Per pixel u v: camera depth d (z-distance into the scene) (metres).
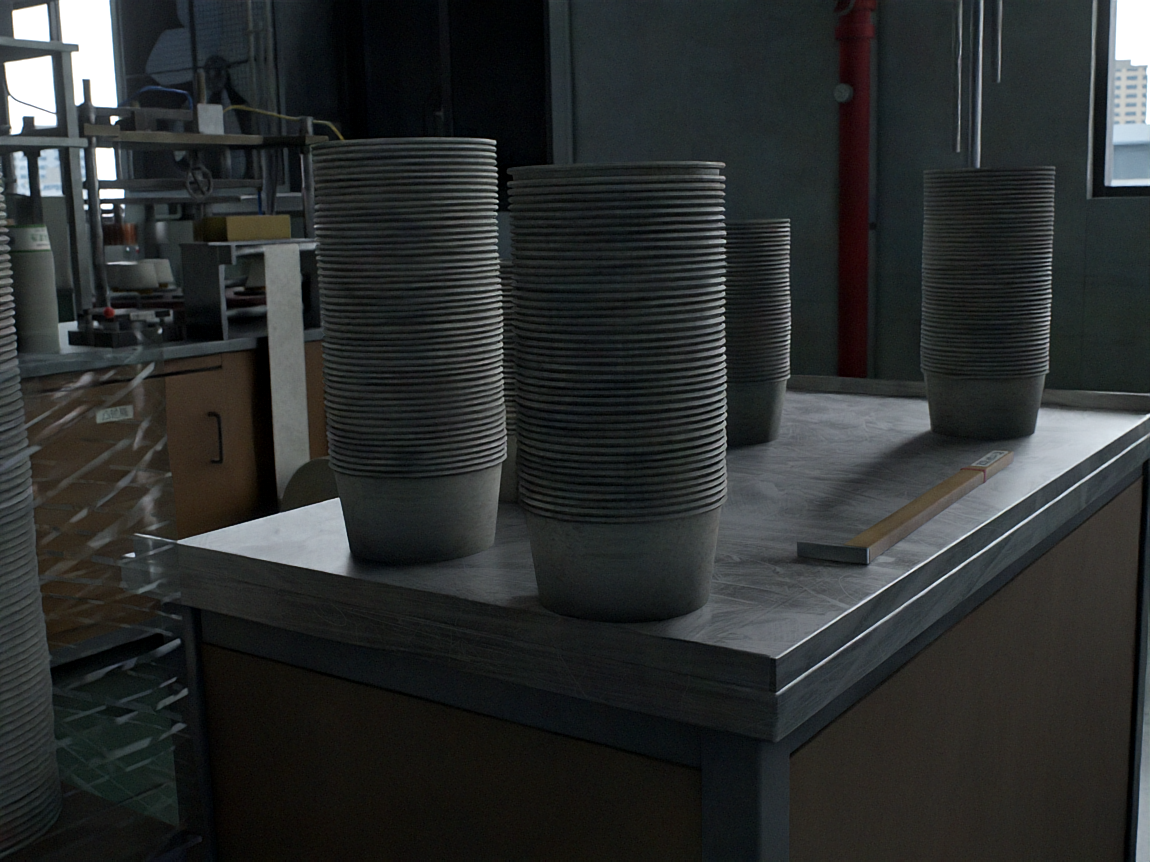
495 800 0.880
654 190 0.791
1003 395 1.438
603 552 0.828
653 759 0.800
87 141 3.440
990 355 1.426
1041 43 4.808
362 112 6.960
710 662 0.734
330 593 0.906
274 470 3.499
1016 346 1.426
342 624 0.903
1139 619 1.603
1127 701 1.594
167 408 3.178
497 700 0.868
